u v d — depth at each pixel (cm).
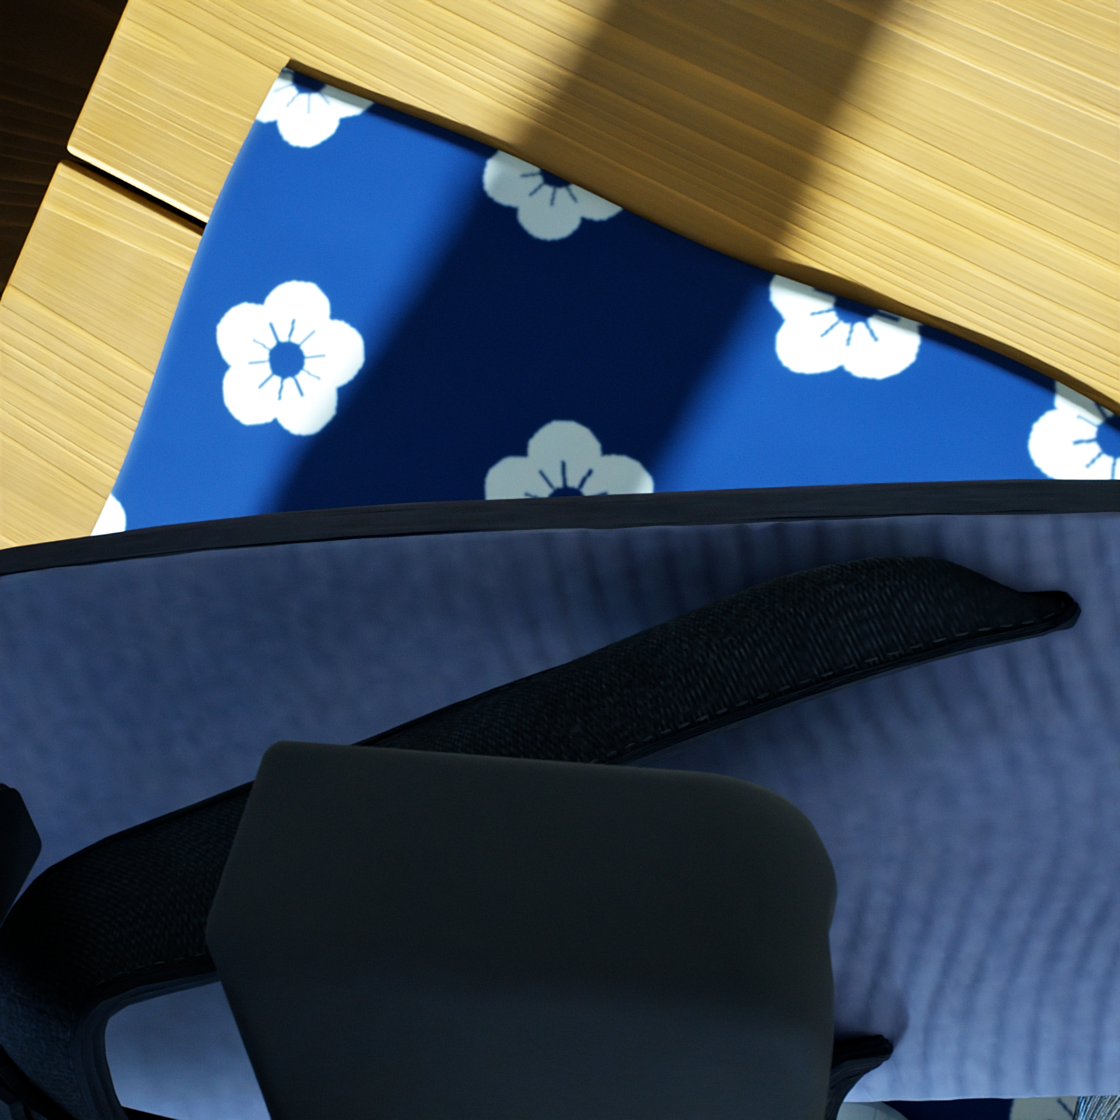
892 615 16.3
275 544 17.9
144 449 42.6
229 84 40.7
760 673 16.2
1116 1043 19.4
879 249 36.8
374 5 39.4
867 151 36.6
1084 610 16.9
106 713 18.9
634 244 38.3
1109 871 18.3
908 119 36.3
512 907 5.1
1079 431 36.0
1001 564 16.8
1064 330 36.0
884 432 37.2
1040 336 36.1
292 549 17.7
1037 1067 19.7
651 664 16.3
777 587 16.3
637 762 16.0
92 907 16.3
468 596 17.7
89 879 16.7
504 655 18.0
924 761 17.9
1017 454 36.5
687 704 16.2
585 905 5.1
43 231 42.7
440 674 18.2
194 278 41.6
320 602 18.0
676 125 37.7
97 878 16.7
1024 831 18.2
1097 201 35.4
